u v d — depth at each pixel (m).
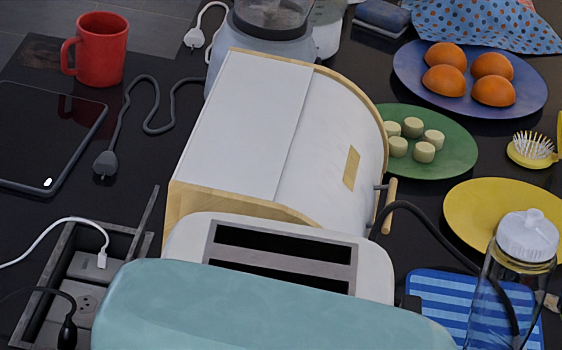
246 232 1.372
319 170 1.553
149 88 1.945
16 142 1.752
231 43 1.829
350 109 1.706
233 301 1.022
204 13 2.179
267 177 1.494
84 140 1.781
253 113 1.610
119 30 1.937
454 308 1.596
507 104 2.031
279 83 1.683
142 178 1.742
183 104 1.919
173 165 1.779
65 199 1.677
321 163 1.567
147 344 0.982
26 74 1.929
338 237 1.381
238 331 0.993
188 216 1.375
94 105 1.861
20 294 1.505
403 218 1.751
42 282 1.526
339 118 1.670
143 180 1.739
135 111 1.884
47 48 2.004
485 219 1.768
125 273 1.038
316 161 1.564
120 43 1.891
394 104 1.981
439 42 2.183
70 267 1.617
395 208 1.611
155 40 3.931
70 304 1.557
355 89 1.741
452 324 1.568
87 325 1.530
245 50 1.746
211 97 1.628
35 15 3.961
